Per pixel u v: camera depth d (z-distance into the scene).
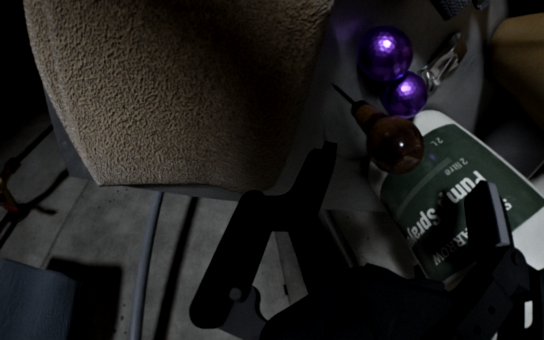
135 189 0.540
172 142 0.146
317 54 0.116
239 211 0.084
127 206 0.488
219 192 0.220
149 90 0.117
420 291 0.054
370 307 0.054
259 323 0.060
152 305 0.338
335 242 0.620
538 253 0.070
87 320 0.255
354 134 0.202
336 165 0.227
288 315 0.057
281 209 0.089
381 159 0.089
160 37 0.097
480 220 0.074
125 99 0.116
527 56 0.105
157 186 0.198
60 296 0.208
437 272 0.127
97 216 0.424
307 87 0.130
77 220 0.389
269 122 0.131
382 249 0.445
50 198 0.385
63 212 0.381
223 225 0.572
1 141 0.397
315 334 0.051
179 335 0.315
